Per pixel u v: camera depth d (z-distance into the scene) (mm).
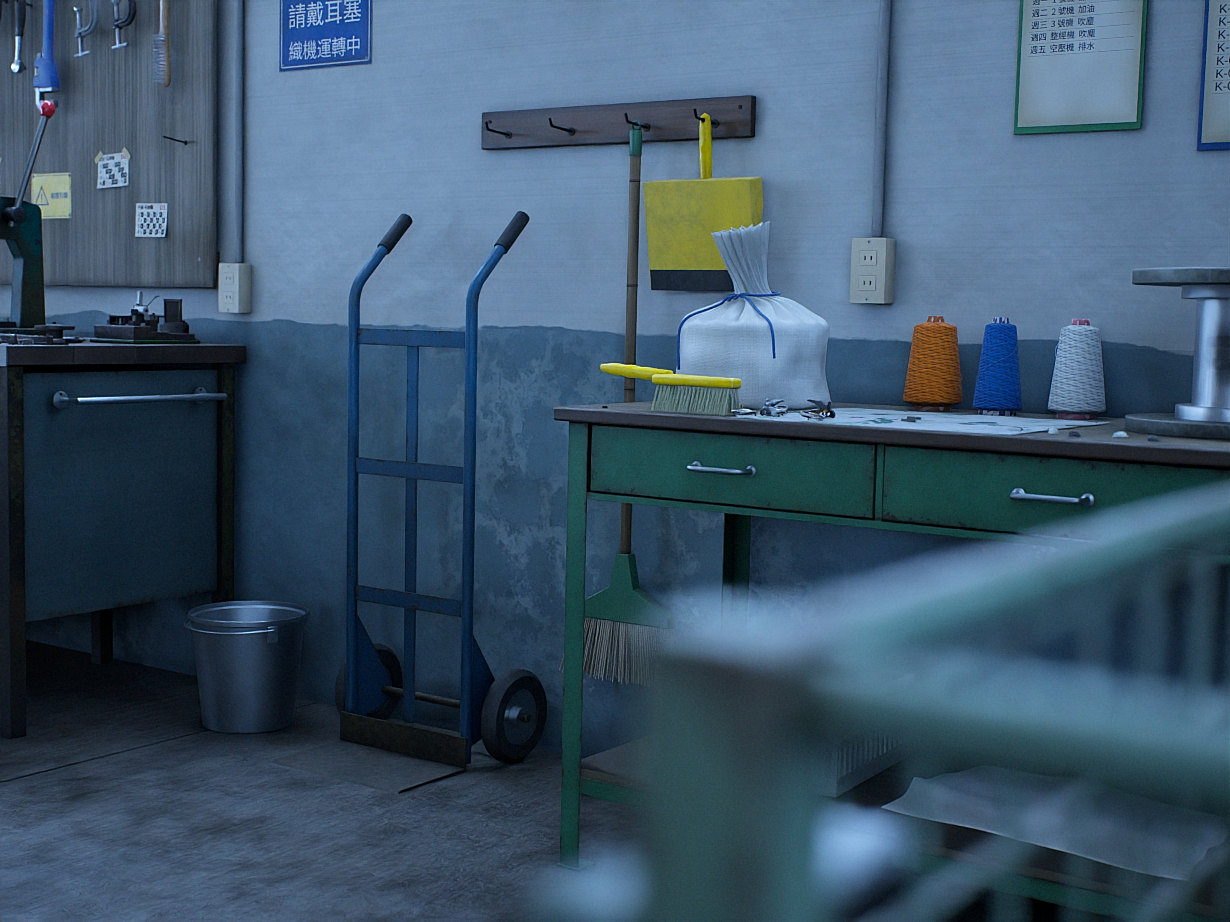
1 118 4505
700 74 3262
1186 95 2729
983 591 330
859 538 3123
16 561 3548
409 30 3689
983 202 2942
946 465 2377
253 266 4021
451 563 3713
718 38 3234
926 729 225
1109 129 2796
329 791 3242
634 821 249
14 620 3555
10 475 3521
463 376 3659
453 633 3722
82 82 4299
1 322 3912
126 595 3821
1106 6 2786
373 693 3660
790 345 2815
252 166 4002
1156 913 468
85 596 3725
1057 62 2840
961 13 2944
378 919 2568
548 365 3522
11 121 4480
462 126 3618
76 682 4120
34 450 3587
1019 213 2905
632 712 3451
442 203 3664
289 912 2589
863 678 234
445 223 3662
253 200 4007
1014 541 2329
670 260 3256
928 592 311
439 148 3659
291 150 3923
